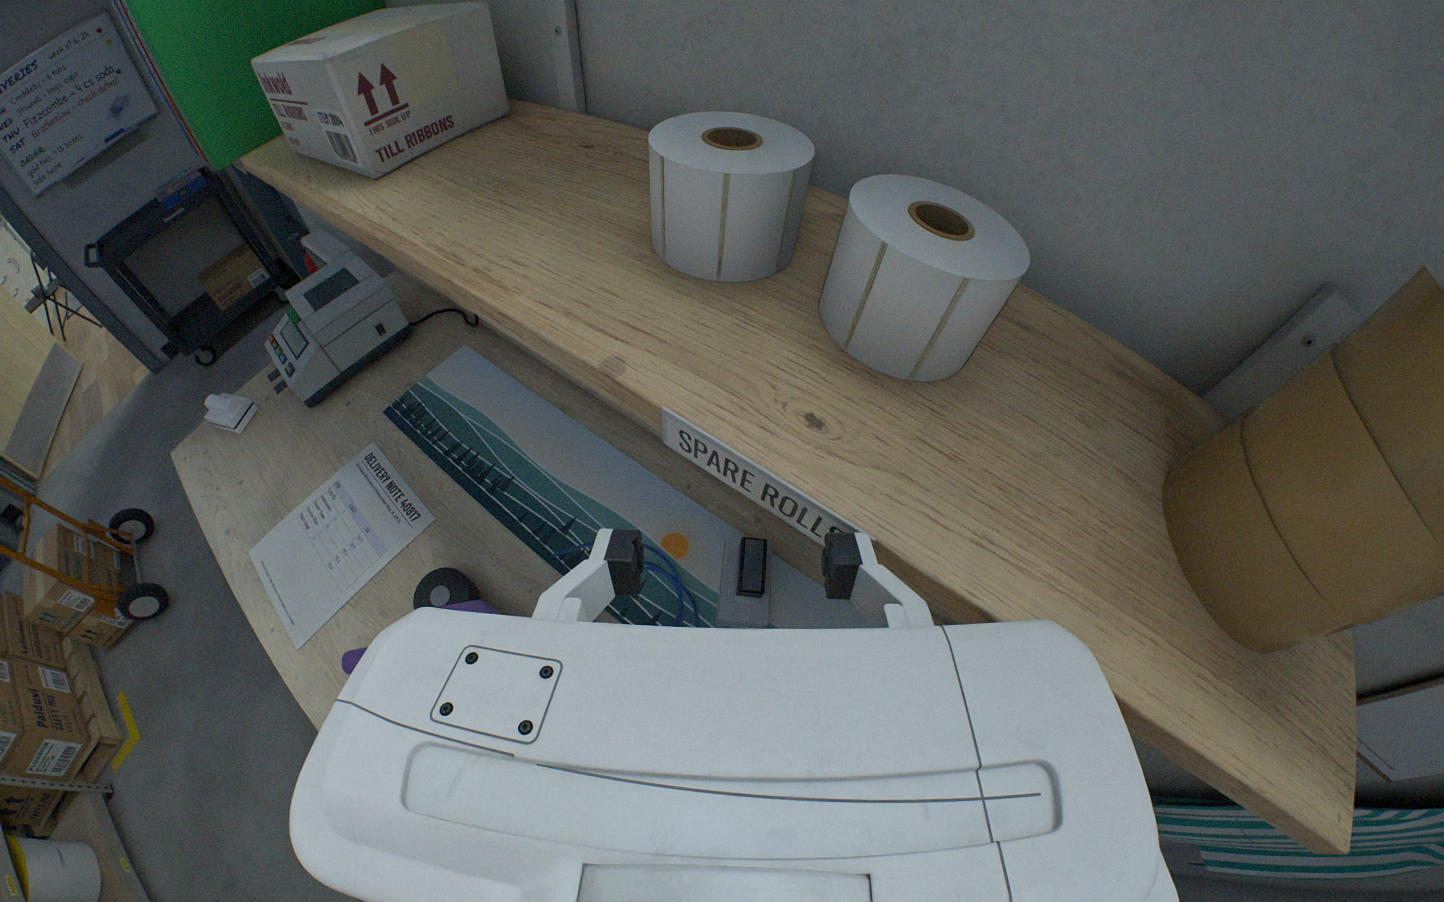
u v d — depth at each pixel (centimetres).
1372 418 8.2
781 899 5.7
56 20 63.9
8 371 130.2
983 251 16.4
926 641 10.7
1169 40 13.0
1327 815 9.7
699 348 20.6
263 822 98.9
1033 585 15.5
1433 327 5.9
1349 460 9.0
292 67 23.4
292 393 73.8
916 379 20.2
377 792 7.6
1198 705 12.9
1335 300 13.5
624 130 33.8
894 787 8.2
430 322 84.2
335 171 31.0
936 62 20.7
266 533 59.4
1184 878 74.7
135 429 169.0
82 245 126.1
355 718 8.7
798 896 5.8
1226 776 11.7
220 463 65.1
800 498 17.0
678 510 65.7
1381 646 19.7
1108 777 7.3
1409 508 7.0
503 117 35.7
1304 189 12.6
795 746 8.8
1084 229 22.1
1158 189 17.9
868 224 16.6
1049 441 19.2
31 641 86.8
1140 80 15.1
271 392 73.8
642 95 33.1
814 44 23.6
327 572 57.3
